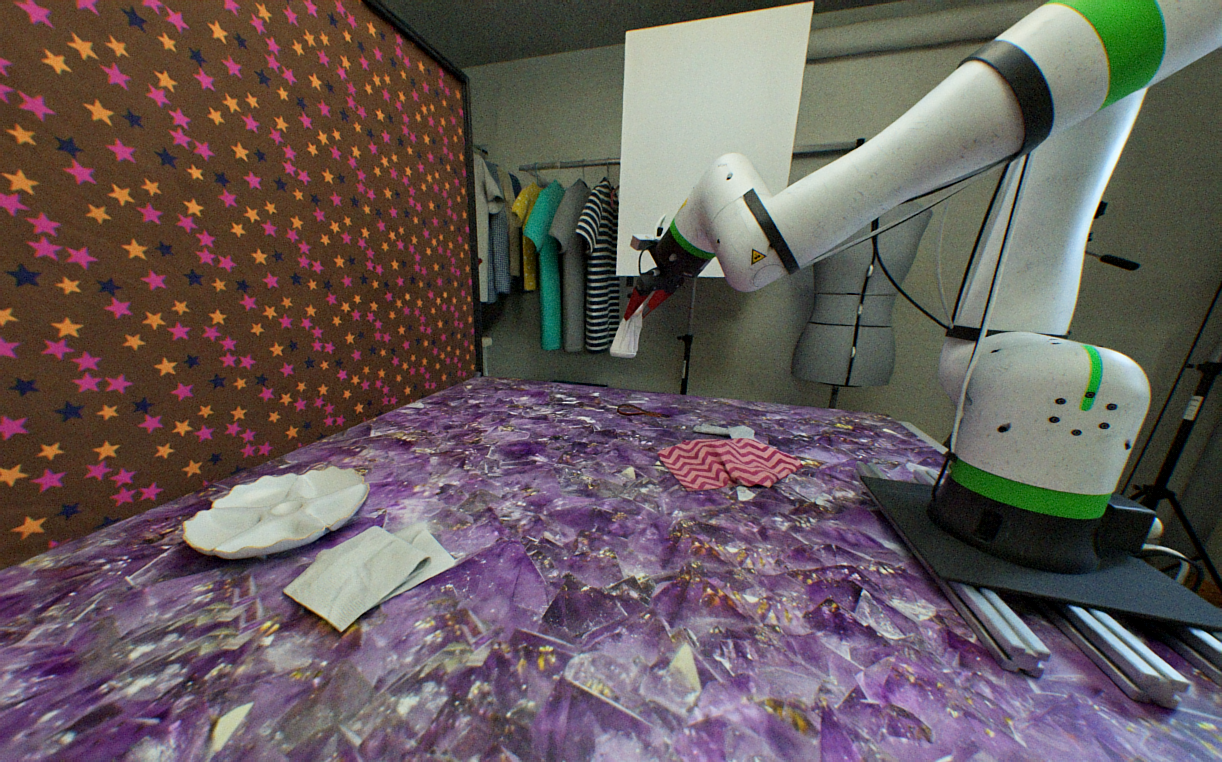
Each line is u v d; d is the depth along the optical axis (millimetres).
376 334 994
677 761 298
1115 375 404
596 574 487
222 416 685
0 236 454
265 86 701
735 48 1113
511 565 500
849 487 707
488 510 618
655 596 455
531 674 362
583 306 1747
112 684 347
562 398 1210
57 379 504
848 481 729
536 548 532
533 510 620
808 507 642
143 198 565
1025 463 452
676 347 2111
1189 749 312
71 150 498
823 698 346
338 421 911
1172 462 1361
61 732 310
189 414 640
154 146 571
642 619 423
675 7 1593
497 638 398
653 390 2206
